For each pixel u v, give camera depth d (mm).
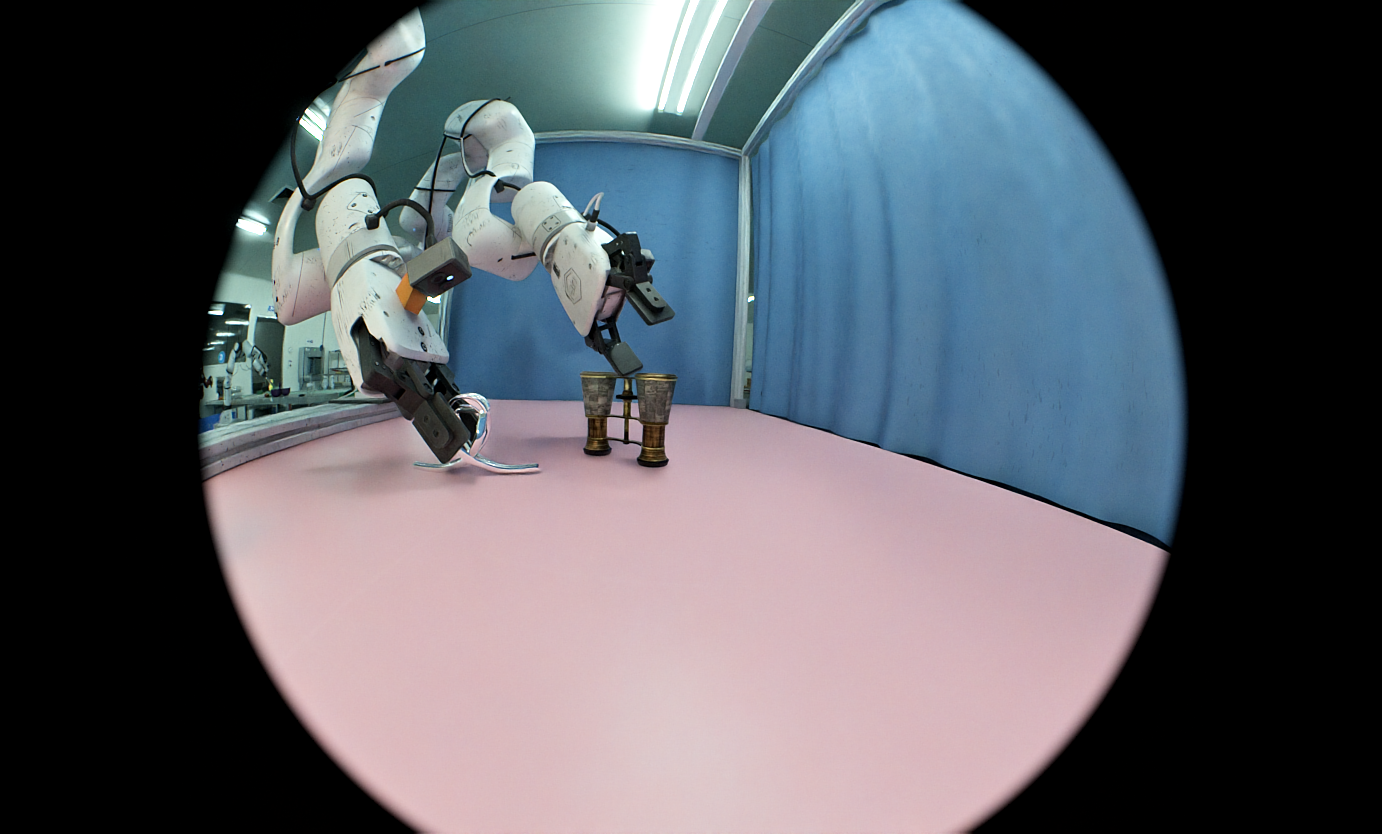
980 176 164
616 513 162
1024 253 152
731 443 373
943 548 116
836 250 486
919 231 294
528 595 85
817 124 441
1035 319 159
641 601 92
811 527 154
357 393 317
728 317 899
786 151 607
